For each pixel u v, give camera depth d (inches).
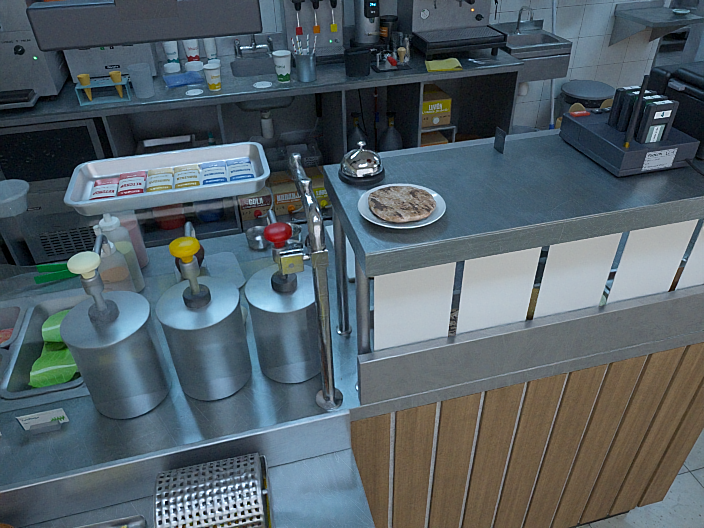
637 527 69.32
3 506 33.17
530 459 53.00
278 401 42.33
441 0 115.42
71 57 104.37
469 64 112.55
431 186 37.14
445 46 112.33
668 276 43.78
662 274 43.44
